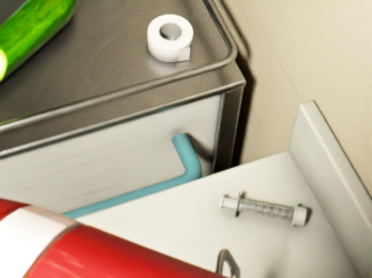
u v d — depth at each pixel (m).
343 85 0.994
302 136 1.075
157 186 1.133
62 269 0.189
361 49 0.936
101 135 1.128
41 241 0.196
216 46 1.185
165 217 1.052
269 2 1.117
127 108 1.112
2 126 1.029
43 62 1.137
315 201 1.089
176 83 1.143
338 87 1.006
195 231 1.046
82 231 0.209
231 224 1.057
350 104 0.990
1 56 1.084
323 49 1.015
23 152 1.067
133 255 0.204
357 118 0.984
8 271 0.184
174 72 1.153
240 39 1.238
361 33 0.927
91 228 0.214
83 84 1.125
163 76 1.099
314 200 1.090
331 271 1.036
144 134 1.167
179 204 1.065
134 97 1.123
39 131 1.077
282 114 1.172
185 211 1.060
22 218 0.204
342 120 1.018
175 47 1.145
